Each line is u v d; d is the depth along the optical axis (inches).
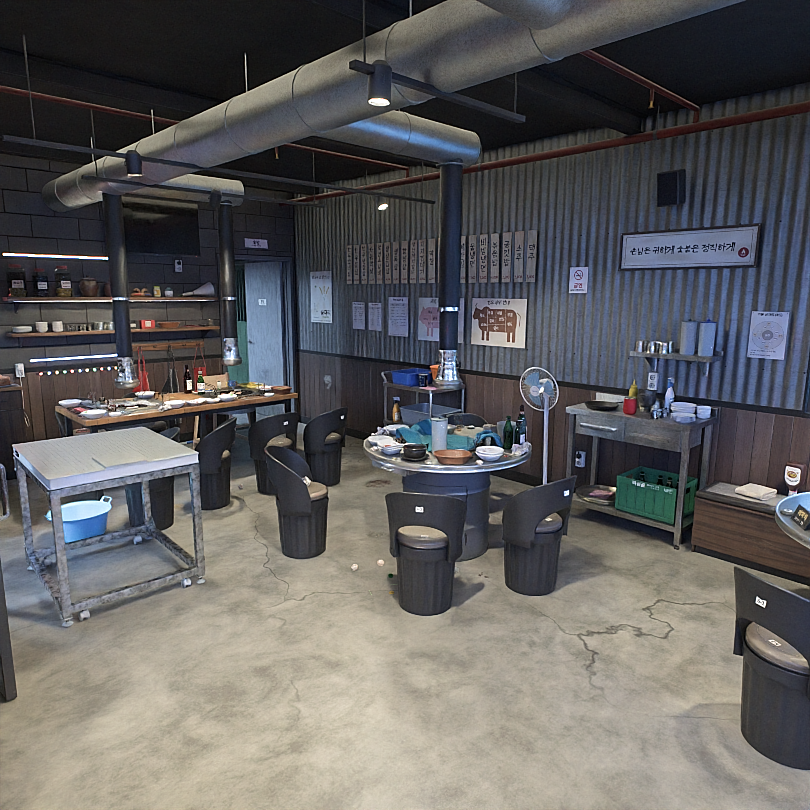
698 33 114.54
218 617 125.62
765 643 87.37
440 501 118.75
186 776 84.57
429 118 170.71
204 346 272.29
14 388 210.32
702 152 159.04
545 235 195.93
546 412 192.58
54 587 128.88
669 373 172.04
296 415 200.51
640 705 99.43
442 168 144.06
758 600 84.30
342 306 275.63
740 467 161.41
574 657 112.36
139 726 94.22
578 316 190.51
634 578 143.51
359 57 92.56
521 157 189.27
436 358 237.08
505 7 65.26
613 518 181.55
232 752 88.96
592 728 94.14
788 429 152.19
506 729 93.82
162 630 120.78
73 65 131.43
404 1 102.20
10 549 158.35
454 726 94.41
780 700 85.40
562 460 201.05
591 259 185.16
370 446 154.74
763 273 152.08
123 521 177.72
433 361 238.76
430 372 227.04
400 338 250.34
